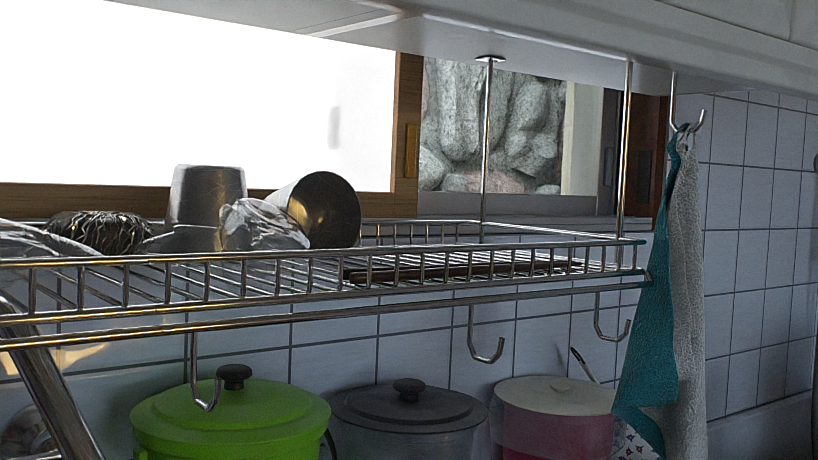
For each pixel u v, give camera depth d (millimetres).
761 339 1353
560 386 882
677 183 654
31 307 352
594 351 1051
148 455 567
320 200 672
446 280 513
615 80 943
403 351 836
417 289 495
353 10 604
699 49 577
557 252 985
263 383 636
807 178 1415
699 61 579
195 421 556
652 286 654
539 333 976
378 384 794
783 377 1419
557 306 994
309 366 761
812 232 1446
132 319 646
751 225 1298
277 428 563
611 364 1078
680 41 560
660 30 538
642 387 650
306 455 587
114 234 521
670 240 648
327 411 618
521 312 951
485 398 923
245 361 716
